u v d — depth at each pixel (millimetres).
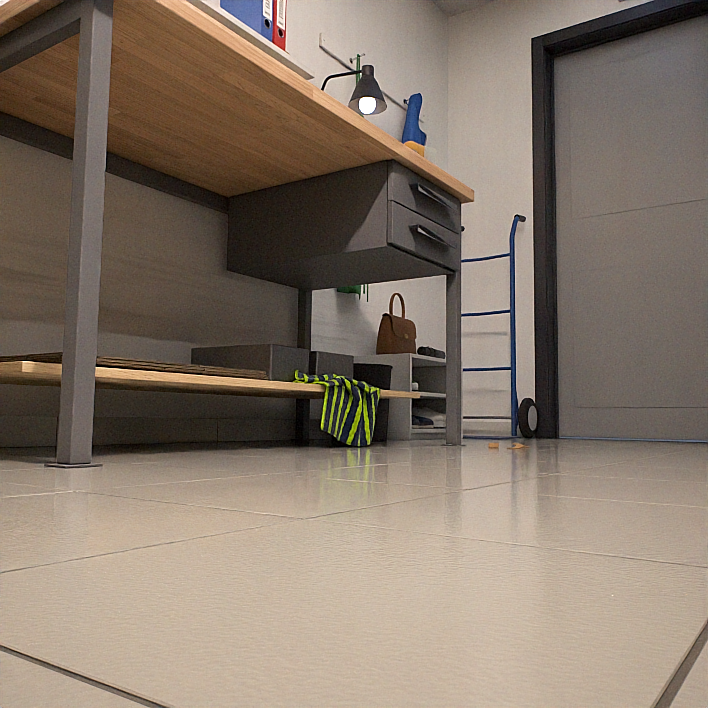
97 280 1181
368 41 3289
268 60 1515
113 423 2019
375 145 1911
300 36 2852
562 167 3665
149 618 295
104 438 1992
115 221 2066
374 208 2023
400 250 2055
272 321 2634
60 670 237
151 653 251
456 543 485
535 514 641
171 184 2174
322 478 997
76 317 1149
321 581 366
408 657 251
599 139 3564
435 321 3736
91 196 1178
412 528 549
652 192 3393
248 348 1961
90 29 1198
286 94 1617
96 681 227
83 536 491
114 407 2036
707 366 3190
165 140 1898
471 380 3742
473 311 3770
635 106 3475
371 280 2485
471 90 3893
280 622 292
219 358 2012
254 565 403
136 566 396
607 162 3531
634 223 3431
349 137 1859
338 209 2099
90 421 1159
